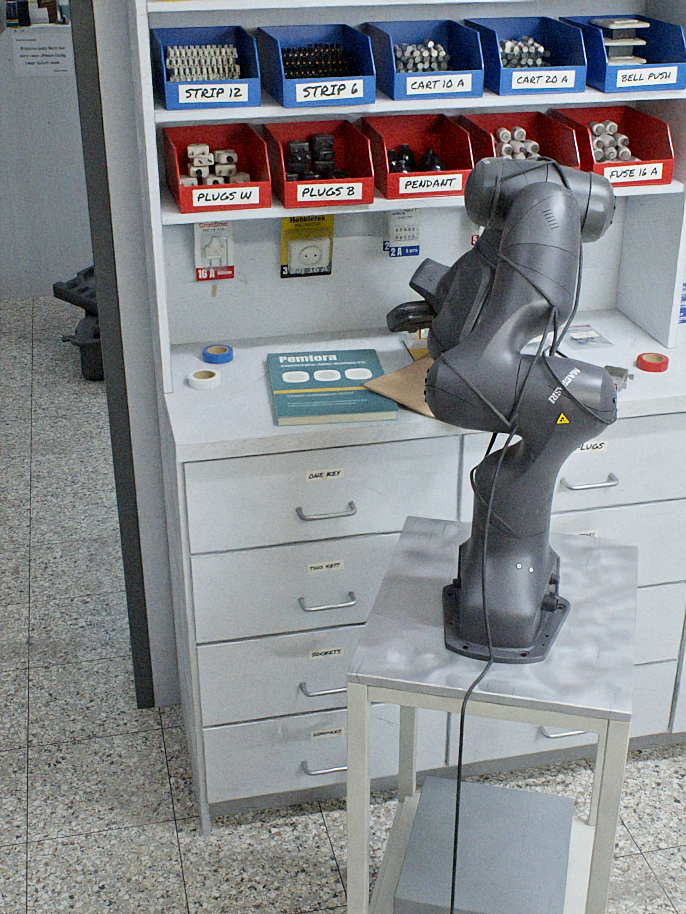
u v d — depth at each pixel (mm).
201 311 2445
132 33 2081
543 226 1633
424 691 1623
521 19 2311
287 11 2228
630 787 2594
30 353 4847
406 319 2251
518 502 1657
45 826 2497
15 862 2408
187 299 2428
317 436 2093
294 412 2115
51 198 5292
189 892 2338
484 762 2617
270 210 2136
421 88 2100
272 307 2474
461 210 2471
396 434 2125
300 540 2199
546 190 1652
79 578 3349
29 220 5313
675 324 2406
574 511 2312
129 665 2992
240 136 2295
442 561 1896
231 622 2244
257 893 2335
